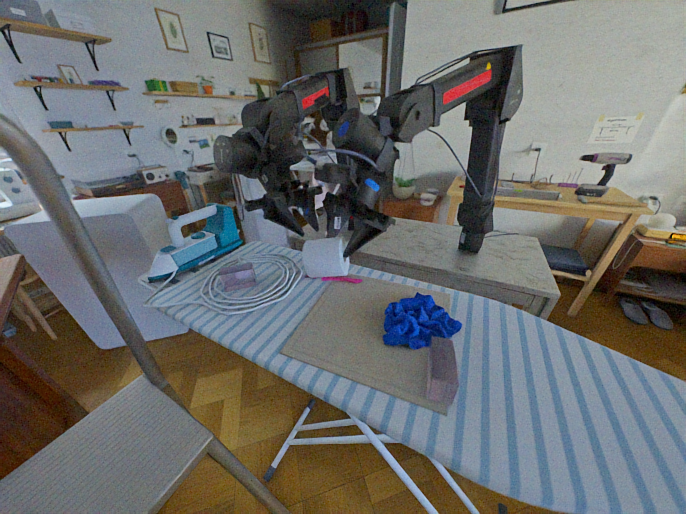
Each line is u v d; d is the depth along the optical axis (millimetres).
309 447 1062
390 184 2818
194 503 920
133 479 377
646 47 1344
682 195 1569
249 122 443
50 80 1875
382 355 416
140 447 413
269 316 509
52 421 982
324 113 624
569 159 1698
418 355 414
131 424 445
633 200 1392
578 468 279
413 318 469
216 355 1493
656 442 298
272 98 439
